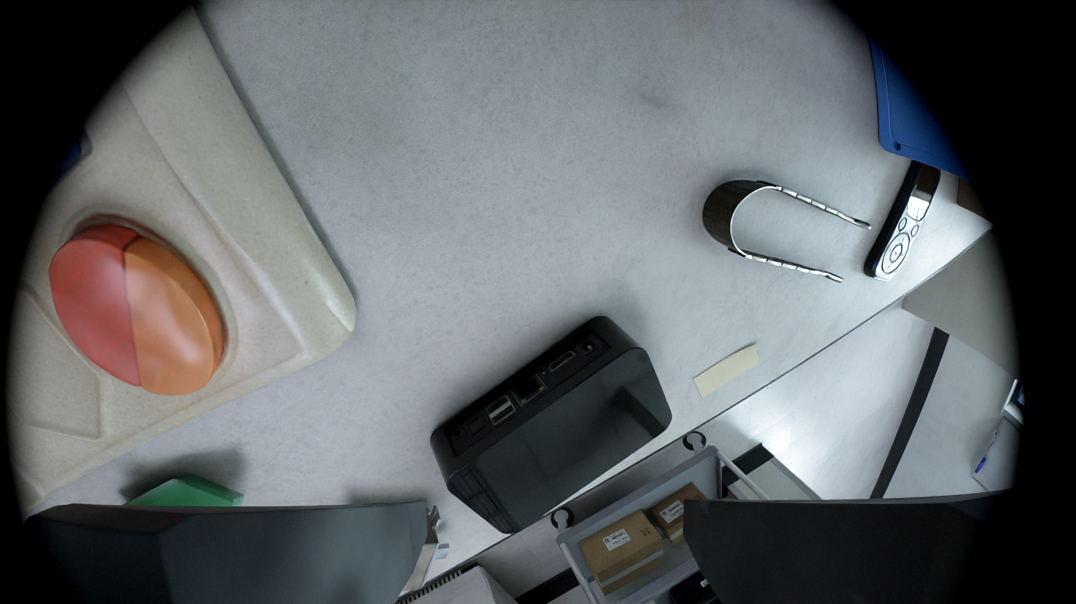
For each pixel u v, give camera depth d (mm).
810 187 235
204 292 139
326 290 162
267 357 164
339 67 134
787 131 209
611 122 177
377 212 166
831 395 2273
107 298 120
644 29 159
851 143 228
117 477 184
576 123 173
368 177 158
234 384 165
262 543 60
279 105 134
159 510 51
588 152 182
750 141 205
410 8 131
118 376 135
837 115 213
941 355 2405
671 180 203
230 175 126
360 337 192
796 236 253
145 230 125
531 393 222
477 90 154
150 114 107
